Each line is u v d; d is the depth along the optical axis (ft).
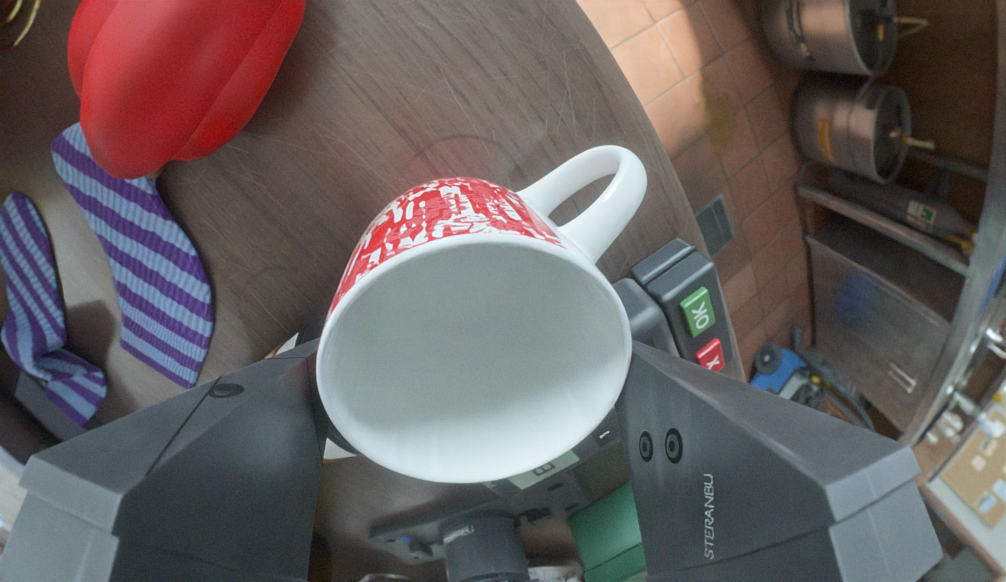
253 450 0.195
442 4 0.403
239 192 0.465
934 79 2.007
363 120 0.461
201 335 0.540
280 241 0.514
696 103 3.387
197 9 0.192
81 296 0.455
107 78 0.174
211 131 0.307
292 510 0.232
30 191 0.337
